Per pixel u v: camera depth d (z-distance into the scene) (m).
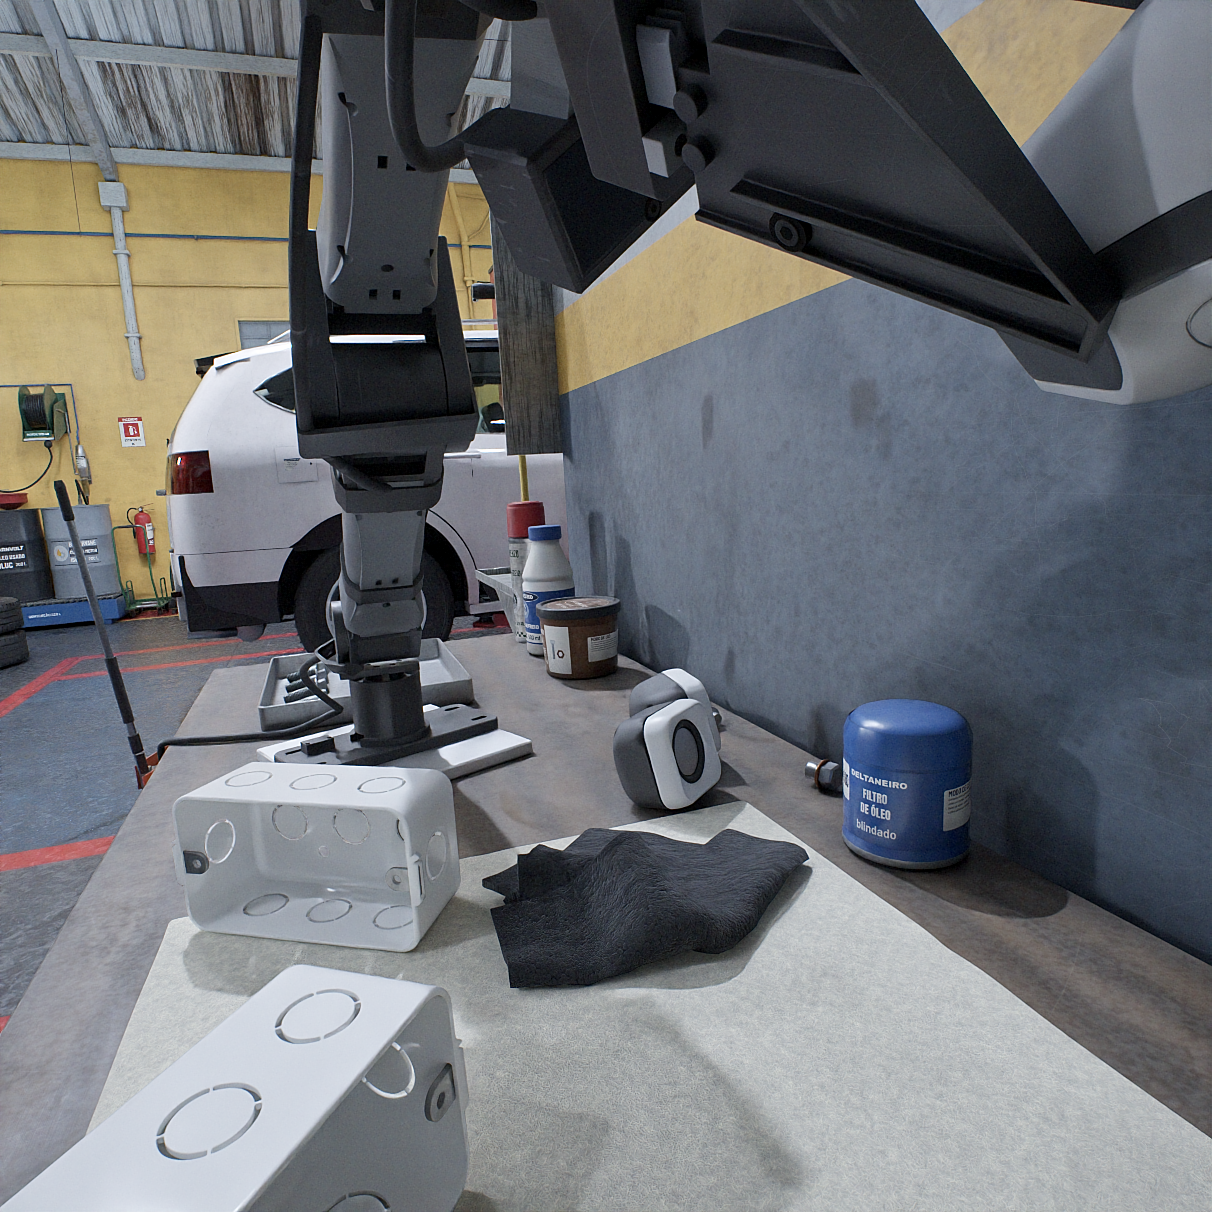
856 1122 0.278
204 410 3.299
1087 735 0.418
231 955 0.404
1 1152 0.286
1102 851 0.417
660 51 0.132
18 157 7.255
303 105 0.262
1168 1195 0.241
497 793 0.606
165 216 7.796
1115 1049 0.307
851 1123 0.278
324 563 3.518
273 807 0.473
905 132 0.113
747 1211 0.246
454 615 3.986
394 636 0.624
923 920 0.405
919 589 0.528
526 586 1.059
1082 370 0.150
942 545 0.503
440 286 0.437
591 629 0.921
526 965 0.363
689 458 0.831
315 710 0.796
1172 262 0.104
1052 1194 0.245
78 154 7.398
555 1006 0.349
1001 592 0.463
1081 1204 0.241
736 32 0.119
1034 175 0.107
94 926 0.443
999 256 0.118
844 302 0.567
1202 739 0.360
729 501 0.760
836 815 0.534
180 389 8.065
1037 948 0.375
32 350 7.575
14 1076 0.326
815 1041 0.319
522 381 1.218
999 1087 0.290
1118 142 0.098
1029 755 0.456
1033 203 0.108
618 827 0.529
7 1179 0.274
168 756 0.736
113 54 6.384
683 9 0.132
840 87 0.115
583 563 1.213
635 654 1.045
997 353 0.446
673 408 0.854
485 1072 0.310
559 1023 0.336
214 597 3.404
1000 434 0.450
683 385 0.825
